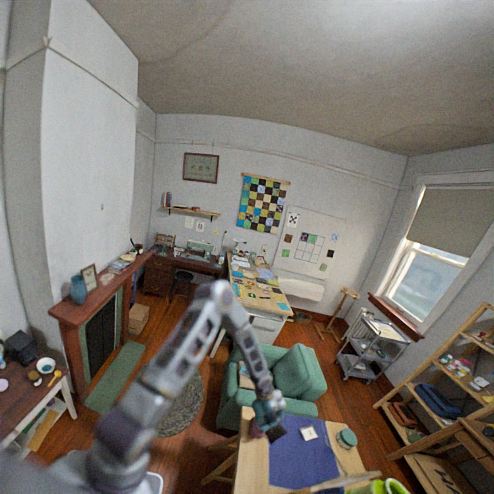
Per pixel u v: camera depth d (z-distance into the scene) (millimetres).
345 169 1506
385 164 1163
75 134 857
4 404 762
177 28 716
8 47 577
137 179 2436
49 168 781
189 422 1289
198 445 1088
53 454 1006
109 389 1624
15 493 58
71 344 1166
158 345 2181
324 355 1670
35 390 881
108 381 1709
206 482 774
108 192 1278
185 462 972
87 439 1160
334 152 1526
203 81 1349
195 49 899
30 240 927
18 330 1181
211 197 2646
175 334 547
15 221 939
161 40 858
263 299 1585
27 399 820
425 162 766
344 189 1609
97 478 340
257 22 511
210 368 1829
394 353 971
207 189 2632
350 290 1743
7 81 656
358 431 752
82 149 936
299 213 2059
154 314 2730
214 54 906
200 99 1775
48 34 485
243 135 2103
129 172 1490
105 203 1277
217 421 1117
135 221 2675
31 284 1061
